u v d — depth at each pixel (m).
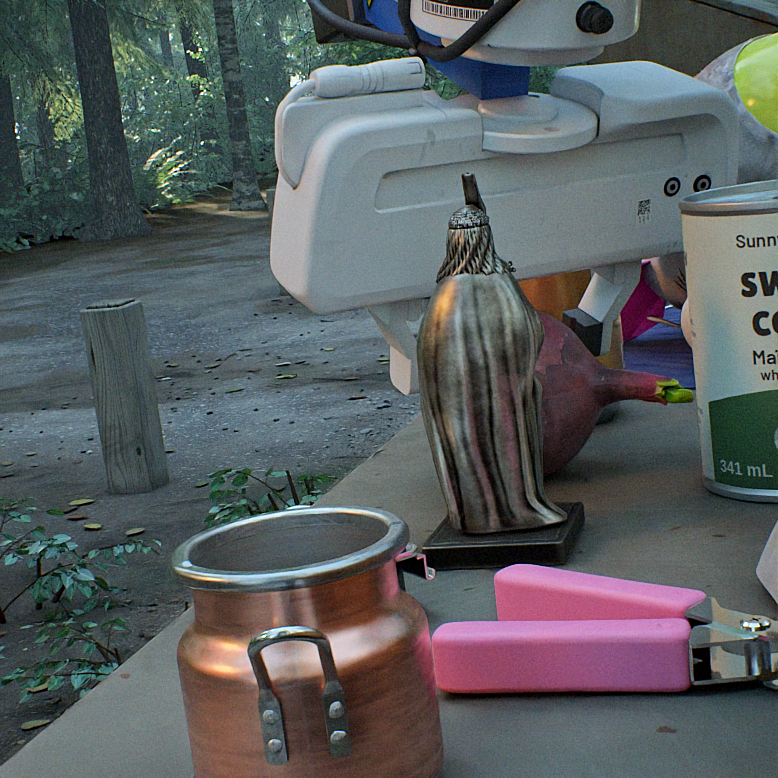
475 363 0.567
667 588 0.476
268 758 0.374
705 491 0.635
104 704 0.489
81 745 0.459
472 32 0.588
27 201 14.615
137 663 0.521
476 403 0.570
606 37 0.599
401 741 0.384
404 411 5.548
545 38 0.589
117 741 0.459
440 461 0.582
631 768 0.402
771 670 0.440
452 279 0.569
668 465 0.680
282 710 0.373
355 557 0.374
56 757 0.453
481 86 0.646
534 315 0.571
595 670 0.446
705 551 0.562
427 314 0.574
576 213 0.657
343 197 0.604
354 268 0.619
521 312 0.566
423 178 0.620
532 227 0.650
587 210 0.659
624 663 0.443
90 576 3.677
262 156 26.083
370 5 0.712
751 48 0.838
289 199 0.616
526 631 0.452
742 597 0.512
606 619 0.480
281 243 0.626
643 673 0.442
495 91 0.650
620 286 0.696
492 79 0.647
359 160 0.600
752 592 0.515
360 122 0.599
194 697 0.386
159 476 4.931
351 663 0.374
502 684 0.453
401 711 0.383
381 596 0.386
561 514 0.584
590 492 0.654
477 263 0.566
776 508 0.601
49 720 3.119
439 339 0.570
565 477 0.682
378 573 0.385
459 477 0.580
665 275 0.920
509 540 0.571
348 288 0.621
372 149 0.601
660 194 0.673
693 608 0.461
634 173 0.665
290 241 0.618
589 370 0.664
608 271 0.693
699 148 0.672
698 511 0.610
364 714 0.377
